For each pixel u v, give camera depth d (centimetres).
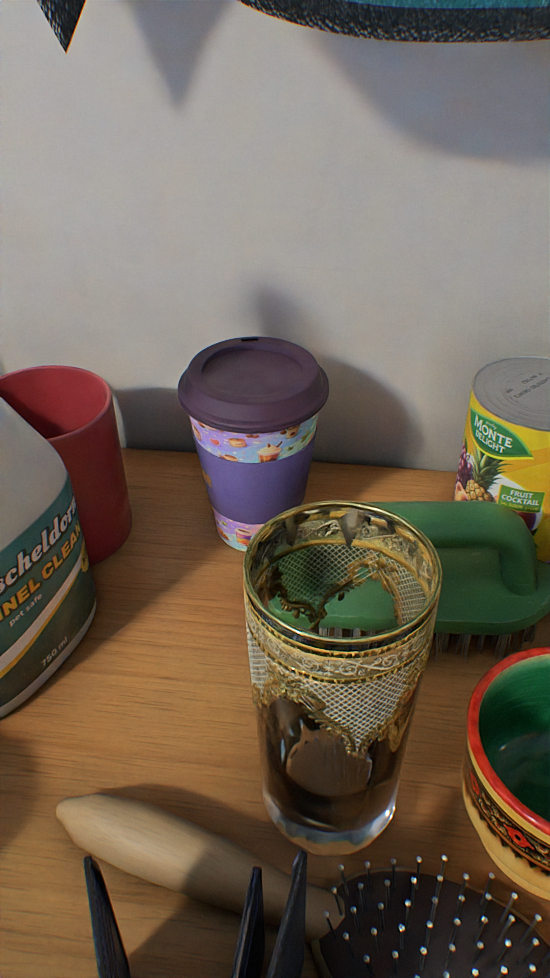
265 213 46.9
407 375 52.5
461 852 35.3
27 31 42.6
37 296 52.4
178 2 40.8
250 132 44.2
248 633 28.8
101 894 27.4
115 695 41.8
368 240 47.1
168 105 43.9
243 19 40.9
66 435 43.0
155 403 56.6
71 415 50.6
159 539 50.8
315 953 31.1
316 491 54.3
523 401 44.3
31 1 41.7
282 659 26.8
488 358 50.9
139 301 51.7
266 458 44.0
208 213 47.4
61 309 52.8
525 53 40.2
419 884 32.4
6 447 35.4
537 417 43.2
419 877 32.8
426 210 45.6
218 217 47.5
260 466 44.2
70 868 34.9
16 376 48.1
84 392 49.1
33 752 39.3
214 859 32.6
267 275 49.3
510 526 39.6
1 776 38.3
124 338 53.5
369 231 46.8
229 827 36.2
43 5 36.0
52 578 39.7
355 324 50.6
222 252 48.8
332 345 51.8
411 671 27.6
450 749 39.1
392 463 57.1
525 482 44.6
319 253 48.0
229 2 40.5
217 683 42.3
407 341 50.9
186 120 44.3
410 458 56.6
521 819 29.7
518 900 33.7
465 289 48.2
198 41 41.8
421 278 48.2
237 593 47.2
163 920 33.3
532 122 42.1
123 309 52.2
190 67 42.6
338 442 56.6
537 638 44.4
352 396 54.0
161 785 37.8
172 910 33.6
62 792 37.7
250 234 47.8
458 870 34.7
